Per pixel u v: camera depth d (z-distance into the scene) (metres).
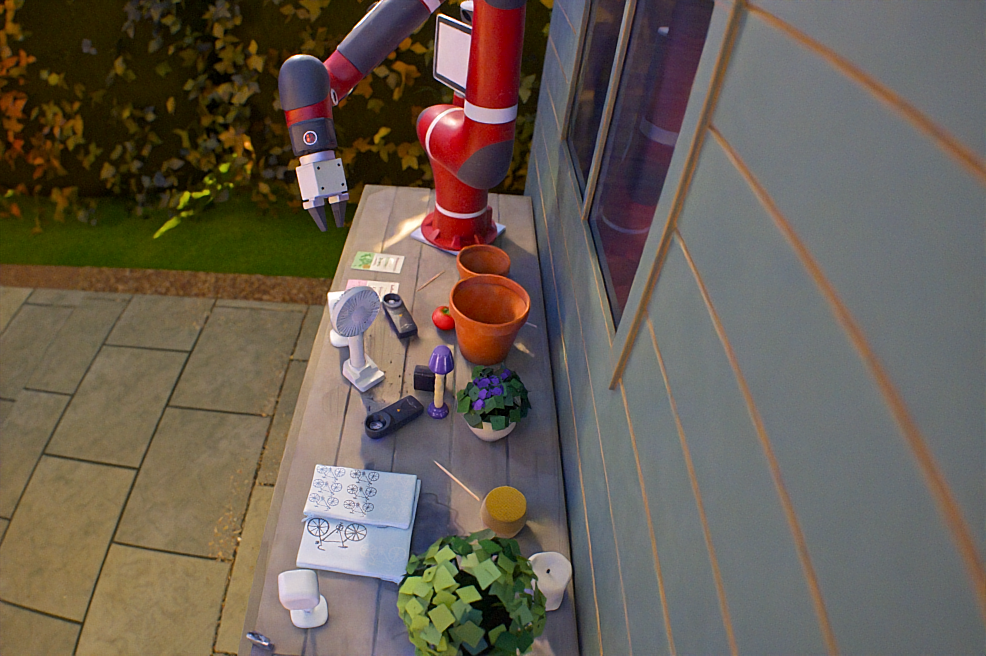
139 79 2.414
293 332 2.446
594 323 0.910
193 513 1.764
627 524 0.670
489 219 1.539
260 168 2.749
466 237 1.490
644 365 0.664
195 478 1.863
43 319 2.306
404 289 1.365
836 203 0.317
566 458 1.040
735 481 0.424
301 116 0.925
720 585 0.429
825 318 0.326
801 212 0.356
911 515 0.235
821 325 0.329
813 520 0.317
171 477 1.848
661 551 0.557
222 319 2.453
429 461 1.024
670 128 1.798
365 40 1.018
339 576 0.843
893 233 0.265
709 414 0.483
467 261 1.350
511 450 1.062
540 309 1.365
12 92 2.236
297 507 0.921
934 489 0.223
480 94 1.042
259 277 2.695
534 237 1.588
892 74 0.256
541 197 1.576
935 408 0.229
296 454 0.998
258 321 2.470
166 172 2.732
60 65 2.257
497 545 0.701
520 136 2.700
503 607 0.710
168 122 2.612
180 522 1.731
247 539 1.730
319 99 0.926
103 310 2.400
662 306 0.617
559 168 1.310
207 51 2.269
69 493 1.718
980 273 0.204
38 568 1.494
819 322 0.332
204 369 2.231
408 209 1.628
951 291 0.223
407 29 1.034
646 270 0.650
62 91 2.356
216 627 1.502
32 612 1.383
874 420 0.273
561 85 1.336
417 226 1.568
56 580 1.483
